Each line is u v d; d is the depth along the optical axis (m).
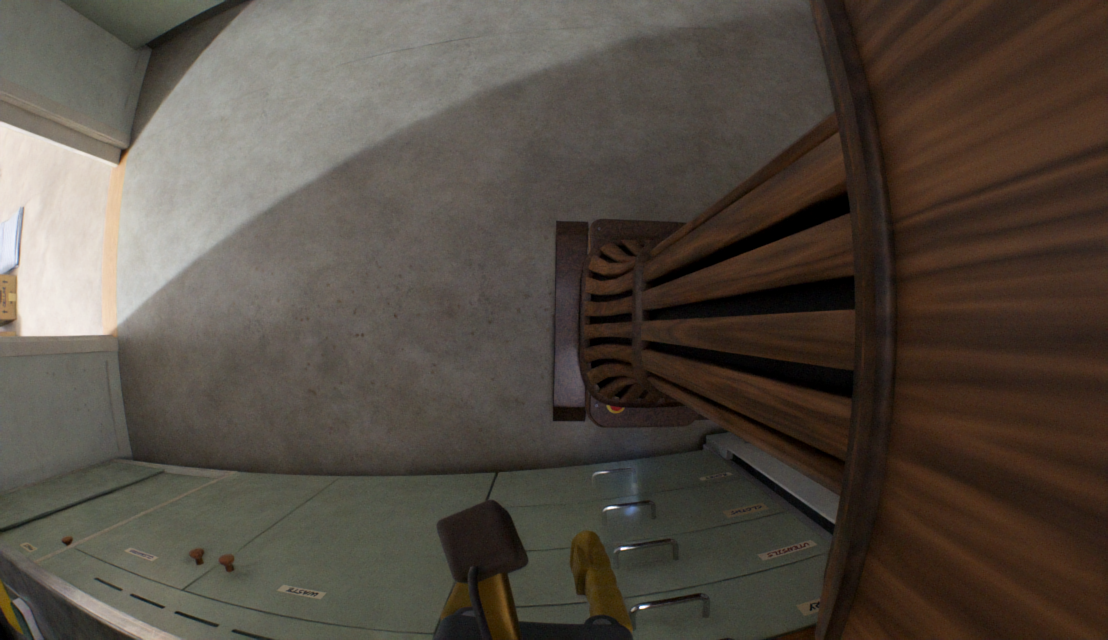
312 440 1.176
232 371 1.182
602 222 0.969
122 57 1.037
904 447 0.062
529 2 1.179
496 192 1.175
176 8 1.002
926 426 0.056
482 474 1.053
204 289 1.186
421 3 1.184
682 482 0.860
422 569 0.588
